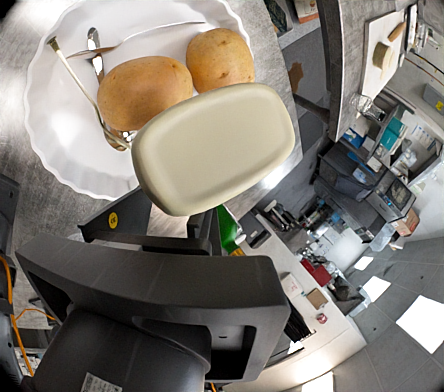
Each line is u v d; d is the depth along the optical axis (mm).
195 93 203
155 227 362
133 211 95
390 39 230
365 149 2569
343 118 458
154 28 104
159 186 51
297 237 2508
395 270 2513
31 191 129
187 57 136
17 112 68
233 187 61
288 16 581
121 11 78
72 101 113
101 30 82
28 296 186
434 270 1230
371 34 205
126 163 213
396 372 499
